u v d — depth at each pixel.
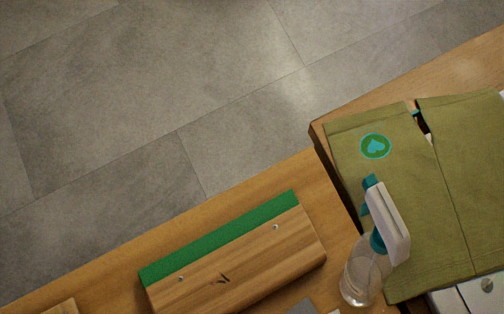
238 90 2.176
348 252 1.041
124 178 2.026
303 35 2.280
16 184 1.995
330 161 1.105
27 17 2.249
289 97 2.176
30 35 2.219
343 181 1.078
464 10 2.379
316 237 1.022
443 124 1.110
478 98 1.144
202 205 1.058
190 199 2.012
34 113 2.098
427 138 1.102
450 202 1.049
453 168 1.074
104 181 2.018
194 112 2.133
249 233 1.018
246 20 2.291
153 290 0.972
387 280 1.020
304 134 2.125
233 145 2.094
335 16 2.323
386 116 1.136
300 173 1.091
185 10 2.294
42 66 2.171
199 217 1.050
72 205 1.980
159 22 2.267
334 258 1.035
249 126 2.124
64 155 2.045
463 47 1.218
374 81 2.223
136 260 1.015
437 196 1.052
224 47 2.240
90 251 1.926
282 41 2.265
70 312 0.957
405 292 1.006
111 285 0.996
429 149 1.085
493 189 1.062
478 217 1.039
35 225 1.946
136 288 0.997
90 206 1.983
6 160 2.025
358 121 1.132
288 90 2.187
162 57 2.210
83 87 2.147
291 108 2.160
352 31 2.301
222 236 1.020
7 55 2.182
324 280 1.020
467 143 1.096
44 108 2.108
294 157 1.102
